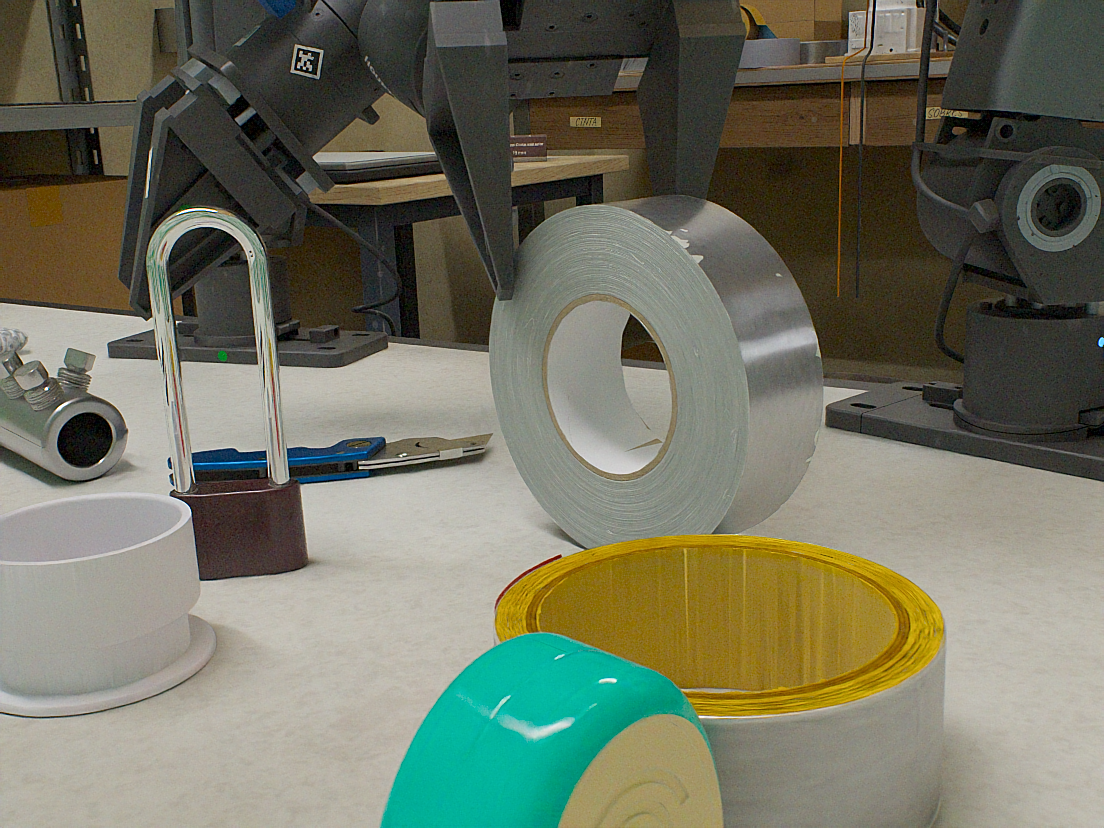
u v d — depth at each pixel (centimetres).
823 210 304.3
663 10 46.7
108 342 89.7
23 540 41.3
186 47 79.4
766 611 36.1
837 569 34.2
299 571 47.7
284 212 58.7
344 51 59.0
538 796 19.2
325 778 33.2
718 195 319.3
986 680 37.1
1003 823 30.1
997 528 49.2
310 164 58.1
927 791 29.3
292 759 34.2
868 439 61.9
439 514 53.5
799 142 233.9
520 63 48.9
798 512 51.9
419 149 280.3
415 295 273.7
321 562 48.5
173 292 59.4
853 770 27.2
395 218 195.1
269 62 58.5
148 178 57.2
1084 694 36.0
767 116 236.4
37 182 178.9
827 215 304.0
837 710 26.7
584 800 19.6
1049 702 35.7
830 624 34.8
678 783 21.5
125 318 105.8
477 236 48.6
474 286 301.8
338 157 208.1
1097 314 56.4
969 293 288.8
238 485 47.4
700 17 45.5
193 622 42.6
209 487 47.3
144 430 69.3
